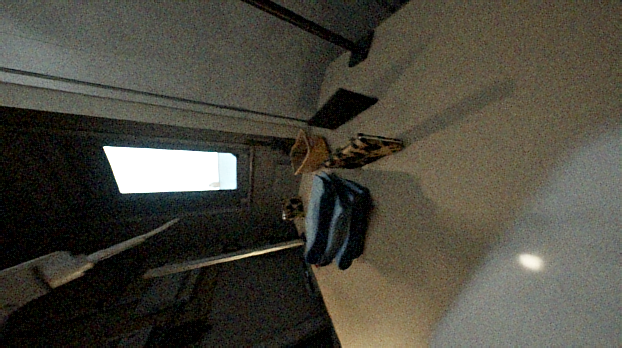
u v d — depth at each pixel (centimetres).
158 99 45.4
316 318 94.6
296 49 53.8
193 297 96.4
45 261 29.0
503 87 13.1
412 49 21.2
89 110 41.9
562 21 10.7
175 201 115.3
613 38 9.1
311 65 58.0
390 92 24.3
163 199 113.4
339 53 59.8
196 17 41.6
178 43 42.5
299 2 48.2
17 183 76.4
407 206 20.7
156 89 45.1
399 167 22.1
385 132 24.8
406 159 21.2
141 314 83.0
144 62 41.7
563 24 10.7
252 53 49.7
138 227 108.5
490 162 13.6
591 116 9.6
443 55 17.6
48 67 36.4
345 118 33.6
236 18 44.6
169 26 40.5
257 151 115.9
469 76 15.3
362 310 27.6
